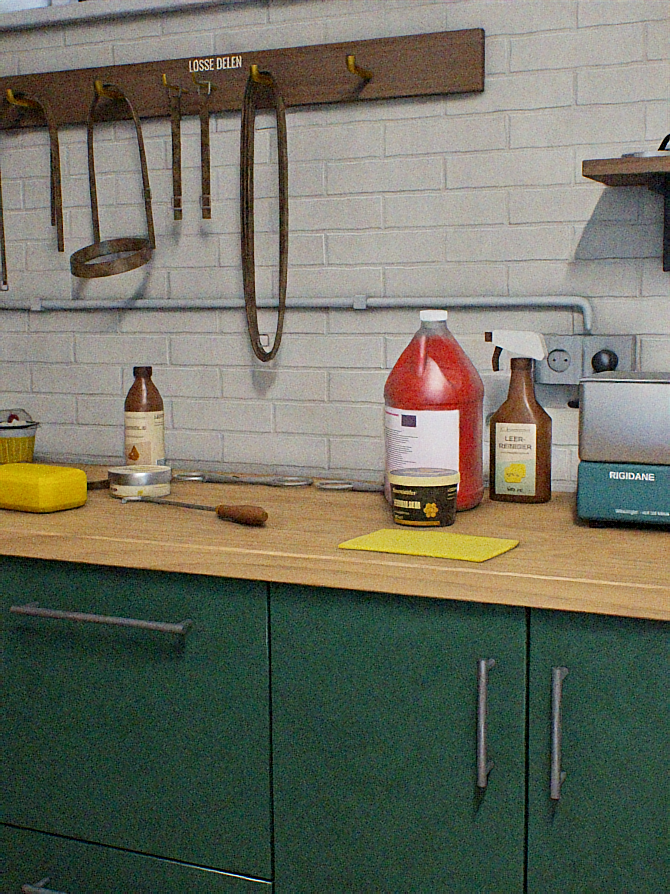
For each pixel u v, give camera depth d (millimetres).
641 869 1453
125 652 1729
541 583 1443
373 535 1666
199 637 1674
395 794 1577
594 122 1975
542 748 1487
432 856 1565
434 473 1765
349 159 2157
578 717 1464
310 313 2222
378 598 1556
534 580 1446
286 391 2260
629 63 1942
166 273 2338
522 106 2020
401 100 2105
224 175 2263
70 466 2412
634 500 1692
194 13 2251
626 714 1439
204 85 2186
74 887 1816
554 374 2000
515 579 1456
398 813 1578
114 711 1749
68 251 2426
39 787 1822
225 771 1682
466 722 1525
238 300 2261
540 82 2003
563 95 1990
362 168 2149
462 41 2028
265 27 2195
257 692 1646
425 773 1556
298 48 2151
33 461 2491
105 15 2302
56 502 1887
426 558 1542
